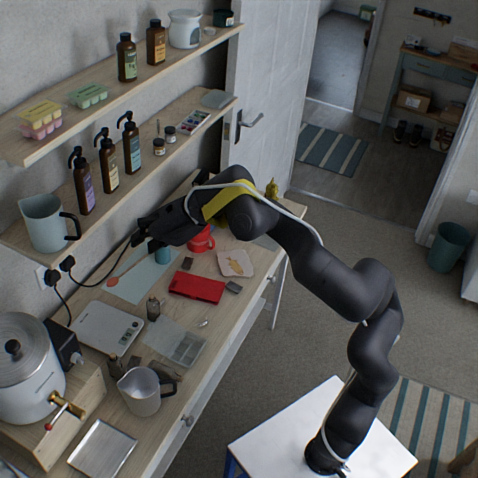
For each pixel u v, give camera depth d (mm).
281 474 1246
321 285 868
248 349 2249
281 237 989
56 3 961
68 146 1194
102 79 1091
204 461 1812
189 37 1252
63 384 1019
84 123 946
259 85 1949
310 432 1350
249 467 1254
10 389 852
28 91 990
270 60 1963
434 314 2511
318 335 2347
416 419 2022
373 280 879
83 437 1087
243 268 1564
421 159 3744
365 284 866
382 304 904
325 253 885
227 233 1698
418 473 1826
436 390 2144
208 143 2050
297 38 2202
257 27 1700
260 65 1874
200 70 1730
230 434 1913
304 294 2545
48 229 981
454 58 3420
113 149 1143
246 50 1682
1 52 876
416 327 2433
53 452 1003
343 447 990
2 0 825
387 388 917
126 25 1224
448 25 3396
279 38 1963
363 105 4127
